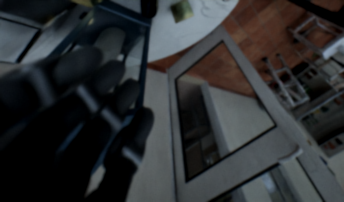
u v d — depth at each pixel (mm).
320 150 2654
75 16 215
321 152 2633
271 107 745
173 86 1352
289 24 2004
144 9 209
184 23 305
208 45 1362
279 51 2485
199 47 1435
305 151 580
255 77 890
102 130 54
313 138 2755
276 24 1872
